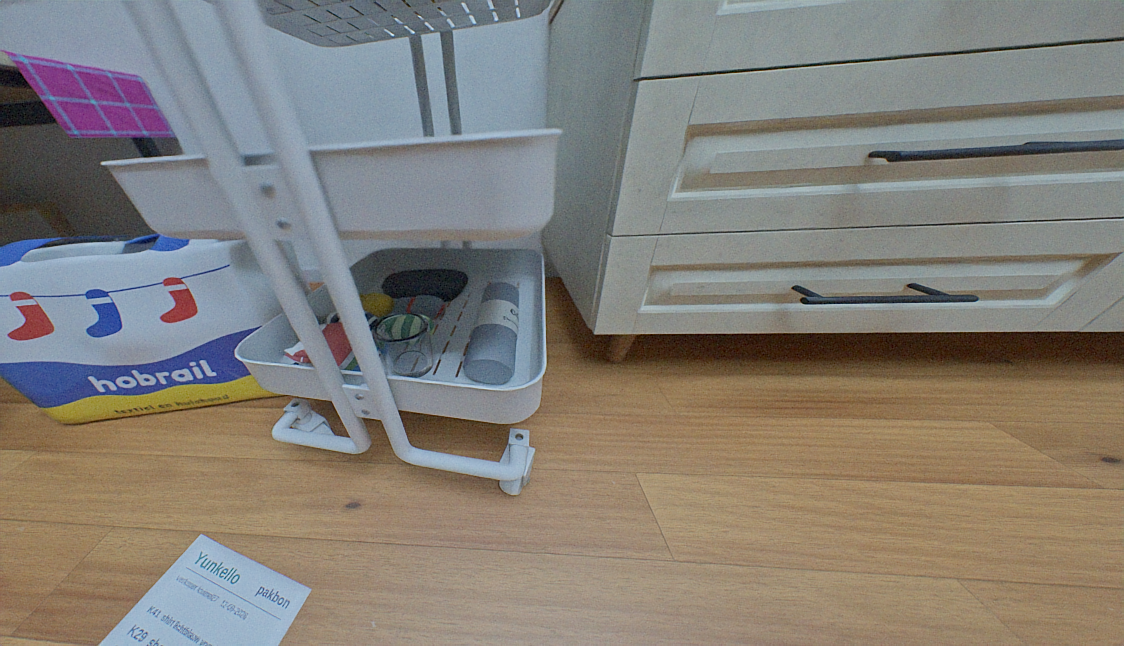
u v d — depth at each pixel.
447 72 0.495
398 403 0.337
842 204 0.352
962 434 0.426
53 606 0.319
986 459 0.394
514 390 0.291
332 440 0.390
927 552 0.315
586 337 0.681
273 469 0.443
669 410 0.492
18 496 0.430
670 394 0.522
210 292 0.480
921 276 0.394
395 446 0.347
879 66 0.284
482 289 0.626
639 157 0.340
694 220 0.374
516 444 0.367
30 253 0.549
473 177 0.186
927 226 0.359
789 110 0.307
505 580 0.316
